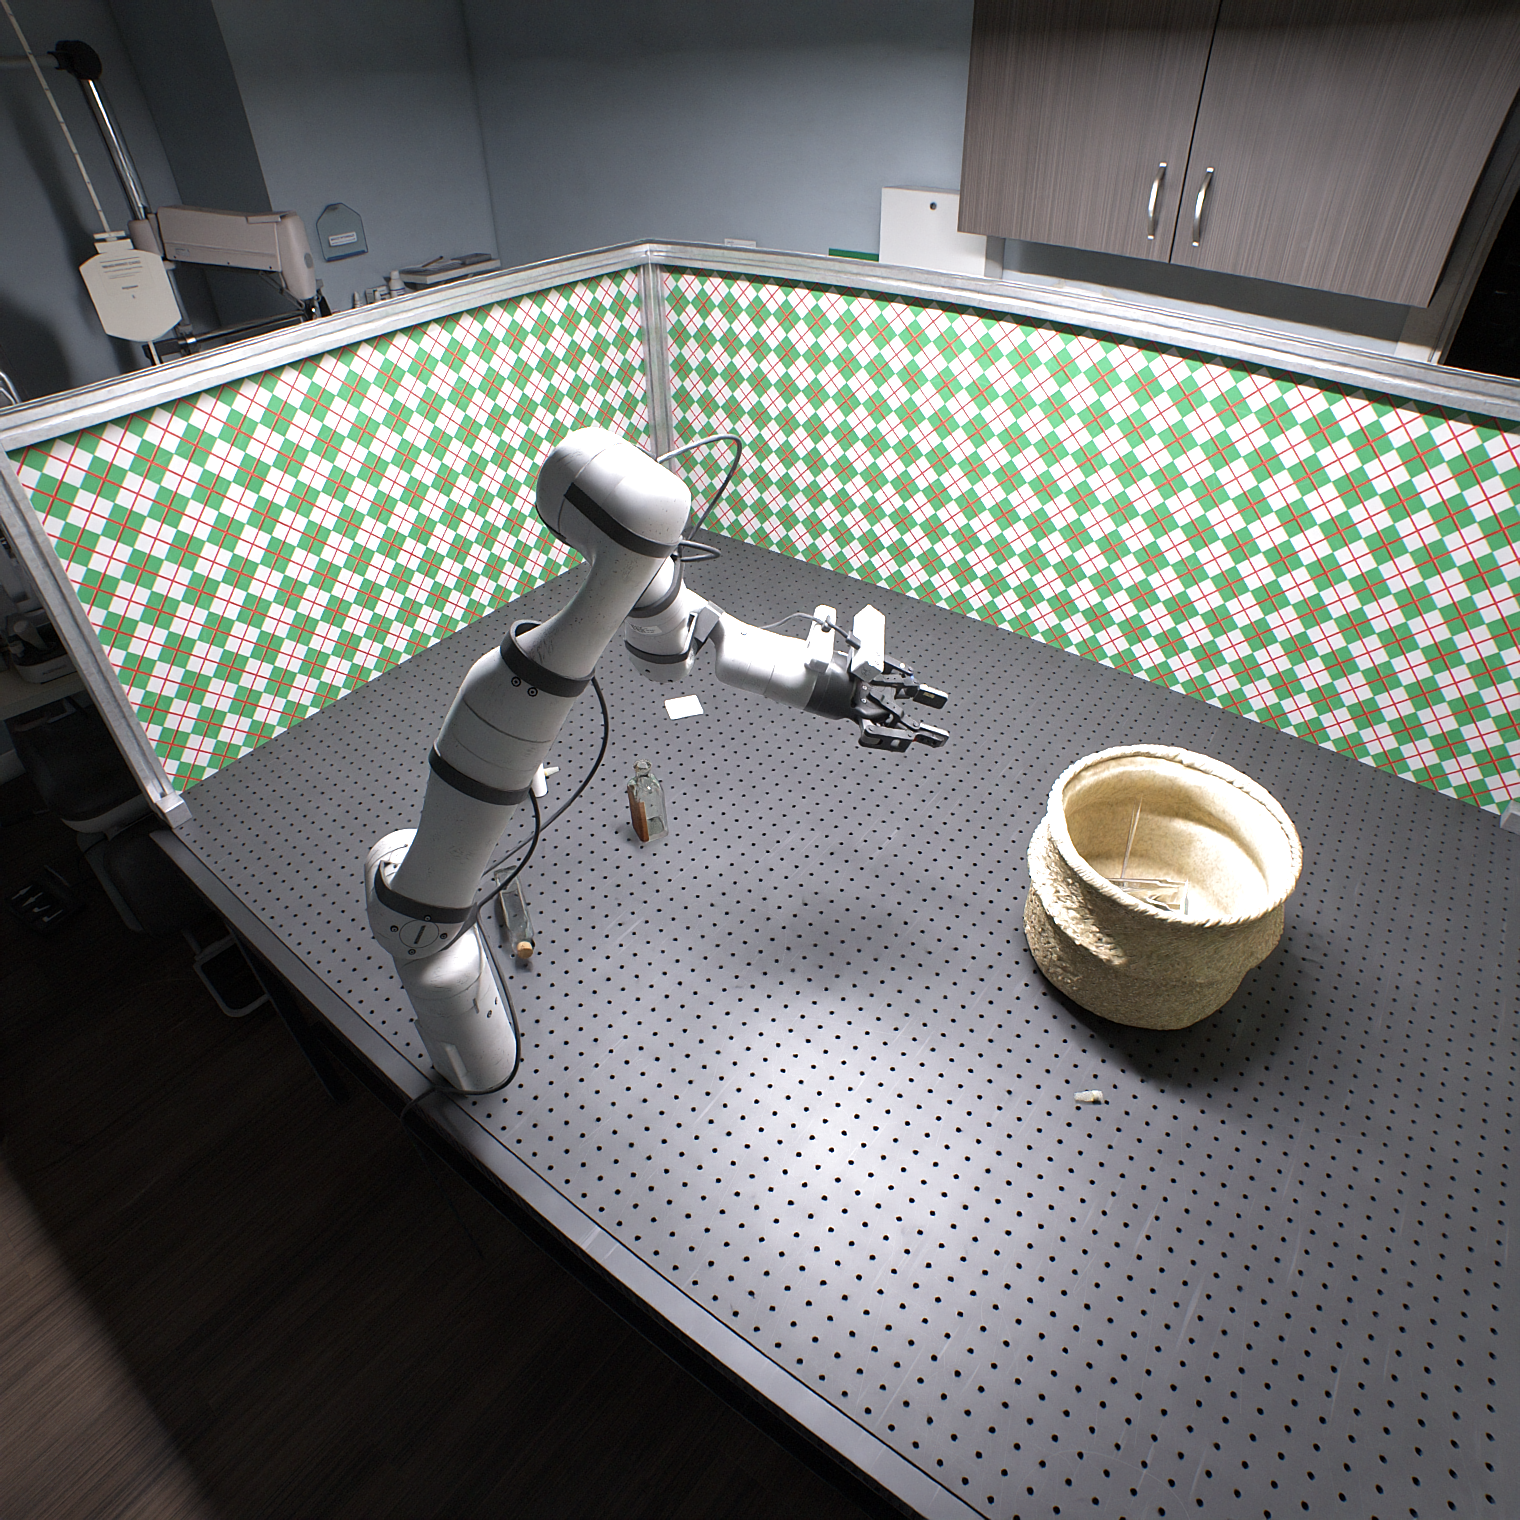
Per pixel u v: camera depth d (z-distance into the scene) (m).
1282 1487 0.688
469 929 0.926
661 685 1.633
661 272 1.802
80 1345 1.513
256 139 2.218
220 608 1.366
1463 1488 0.685
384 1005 1.101
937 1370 0.776
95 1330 1.533
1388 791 1.389
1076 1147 0.948
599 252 1.664
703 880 1.268
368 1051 1.051
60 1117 1.871
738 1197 0.915
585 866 1.290
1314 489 1.284
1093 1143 0.950
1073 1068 1.025
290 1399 1.457
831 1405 0.758
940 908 1.227
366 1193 1.769
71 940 2.279
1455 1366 0.752
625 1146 0.961
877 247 2.161
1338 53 1.215
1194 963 0.950
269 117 2.221
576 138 2.514
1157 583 1.528
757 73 2.085
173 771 1.395
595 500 0.664
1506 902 1.194
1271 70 1.270
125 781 2.028
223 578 1.351
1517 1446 0.706
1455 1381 0.743
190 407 1.209
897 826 1.347
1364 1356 0.761
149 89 2.397
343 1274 1.635
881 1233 0.882
